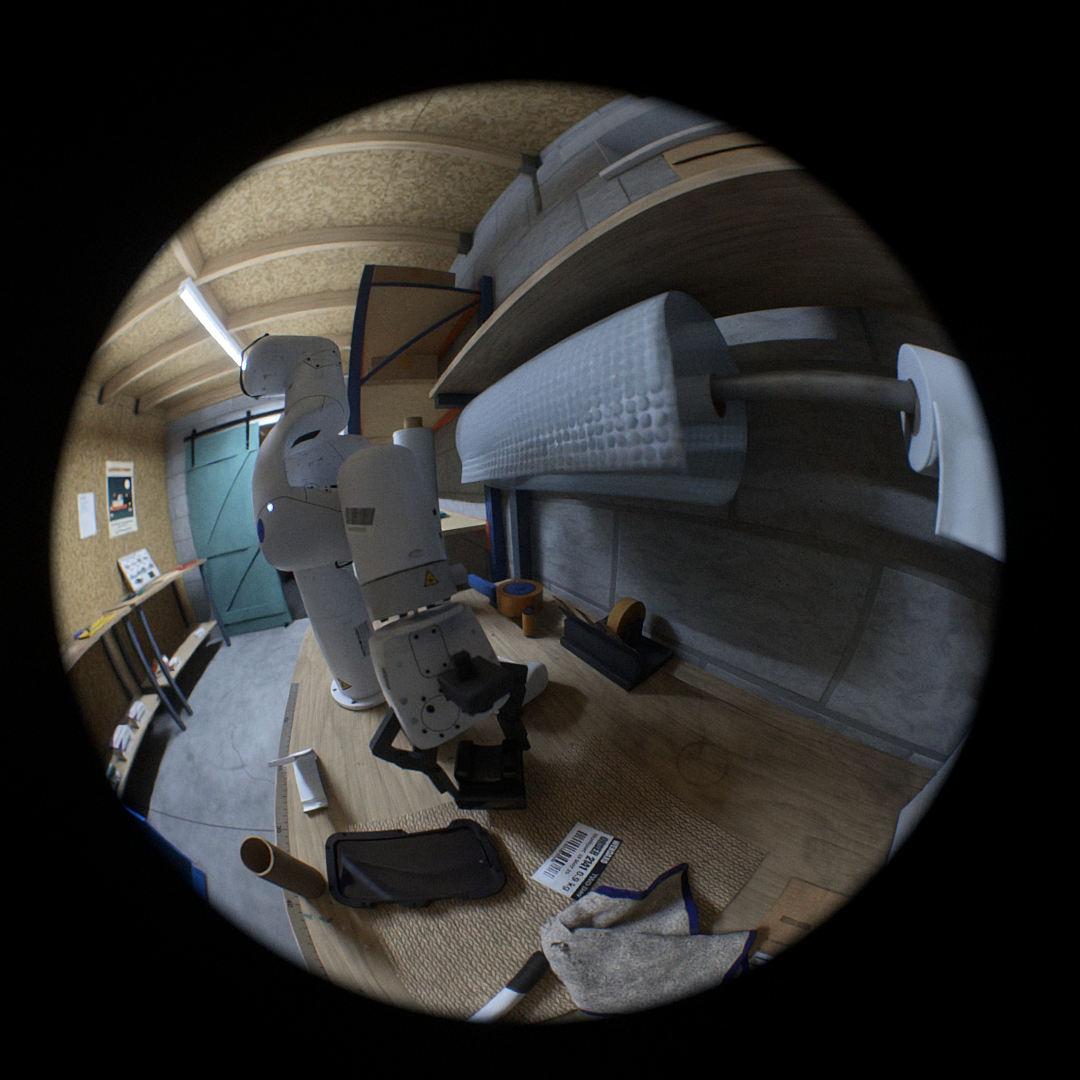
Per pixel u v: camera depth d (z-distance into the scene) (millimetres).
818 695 201
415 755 175
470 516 1147
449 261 920
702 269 126
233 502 1586
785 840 73
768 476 257
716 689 328
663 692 349
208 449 1285
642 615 455
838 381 78
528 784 229
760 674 291
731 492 311
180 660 806
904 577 100
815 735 174
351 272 768
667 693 345
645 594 480
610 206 236
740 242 70
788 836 75
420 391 786
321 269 633
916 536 82
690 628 403
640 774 223
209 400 1130
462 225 639
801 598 238
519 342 340
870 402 63
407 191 329
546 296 218
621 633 432
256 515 158
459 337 996
